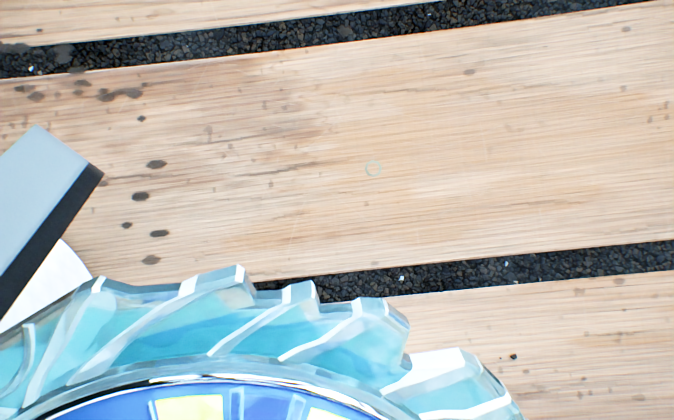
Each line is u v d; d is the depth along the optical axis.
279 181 0.243
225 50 0.246
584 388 0.237
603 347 0.237
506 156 0.240
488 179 0.240
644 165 0.238
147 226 0.244
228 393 0.052
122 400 0.052
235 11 0.245
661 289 0.237
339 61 0.243
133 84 0.246
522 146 0.240
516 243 0.239
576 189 0.239
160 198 0.245
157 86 0.246
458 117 0.241
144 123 0.245
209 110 0.245
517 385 0.238
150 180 0.245
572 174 0.239
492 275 0.240
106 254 0.245
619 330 0.237
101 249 0.245
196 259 0.244
